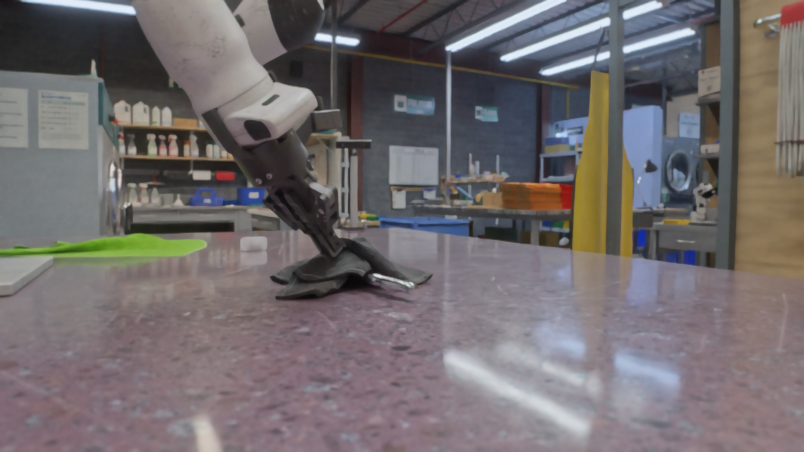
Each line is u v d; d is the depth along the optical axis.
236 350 0.373
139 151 6.155
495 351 0.375
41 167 2.300
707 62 3.723
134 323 0.445
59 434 0.233
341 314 0.492
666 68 9.488
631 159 7.899
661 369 0.332
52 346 0.371
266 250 1.065
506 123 8.836
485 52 8.331
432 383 0.310
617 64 1.792
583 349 0.379
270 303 0.539
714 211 3.696
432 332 0.428
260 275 0.729
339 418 0.259
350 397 0.287
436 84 8.127
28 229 2.287
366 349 0.379
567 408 0.272
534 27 7.209
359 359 0.355
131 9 4.908
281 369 0.333
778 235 1.360
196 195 6.325
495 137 8.732
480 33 5.716
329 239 0.609
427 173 8.102
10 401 0.268
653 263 0.880
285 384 0.306
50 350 0.361
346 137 6.941
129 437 0.233
